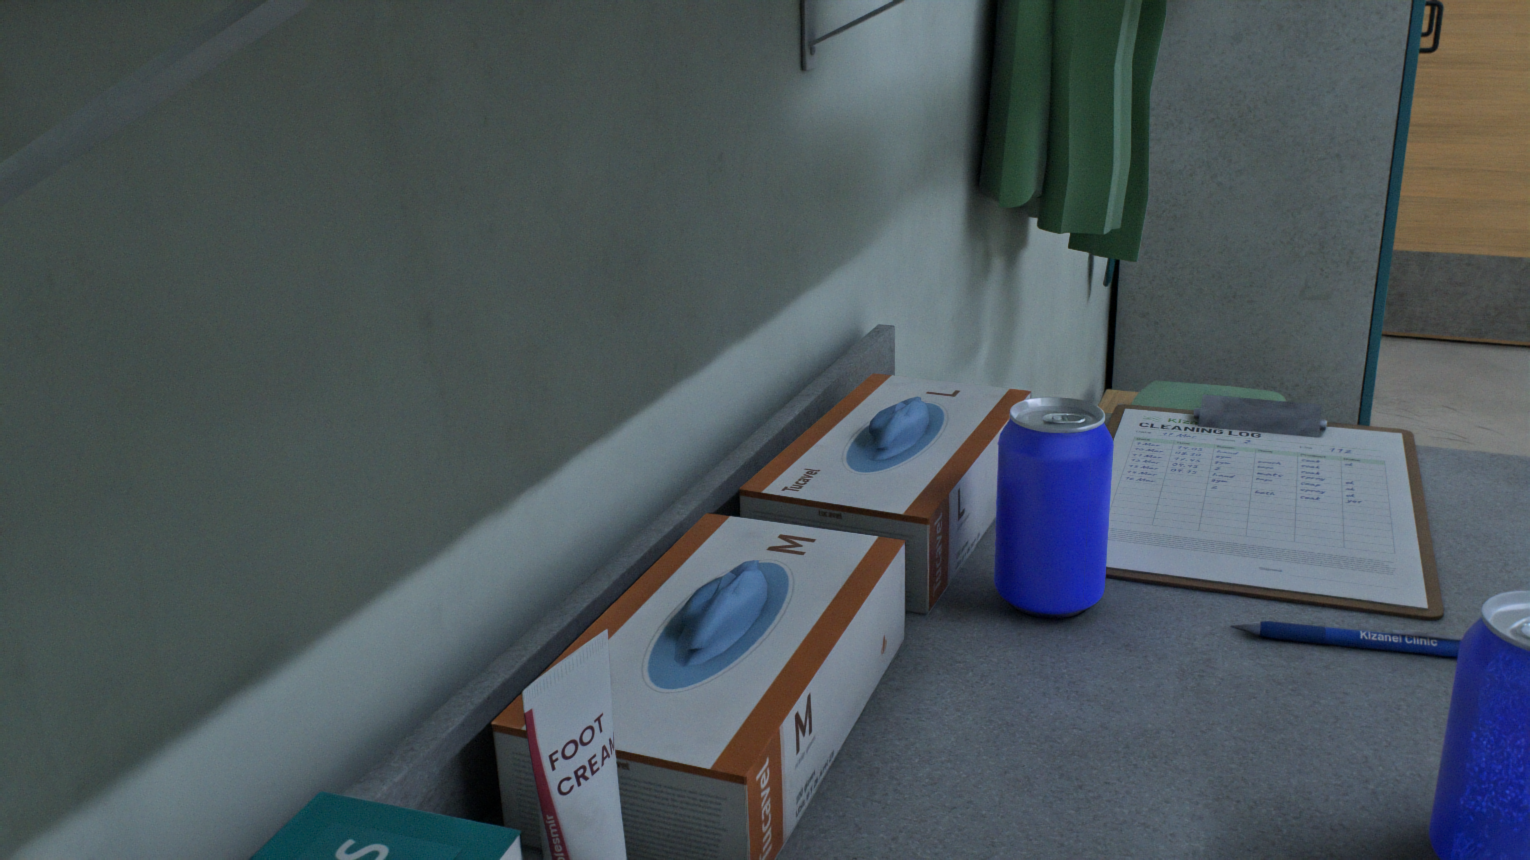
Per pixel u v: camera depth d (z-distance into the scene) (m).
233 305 0.512
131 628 0.484
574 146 0.725
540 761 0.493
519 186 0.681
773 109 0.968
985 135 1.539
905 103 1.252
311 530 0.566
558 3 0.695
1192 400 2.270
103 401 0.462
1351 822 0.632
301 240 0.542
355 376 0.581
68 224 0.442
